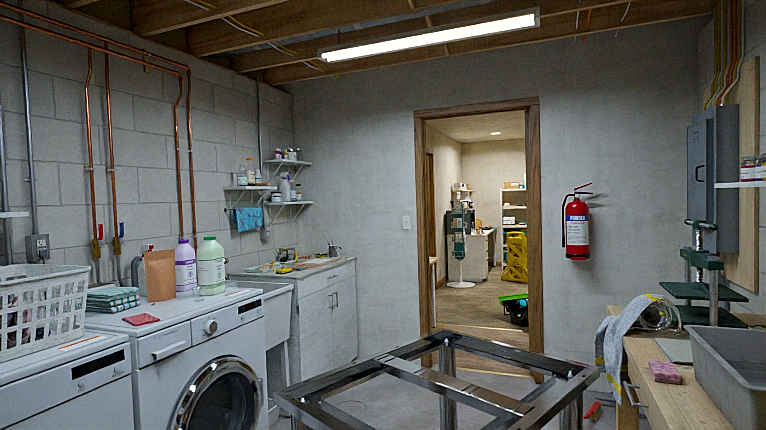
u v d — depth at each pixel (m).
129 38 2.307
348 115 3.556
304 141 3.735
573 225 2.785
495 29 2.103
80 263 2.048
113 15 2.327
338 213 3.641
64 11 1.998
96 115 2.132
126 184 2.277
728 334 1.164
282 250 3.418
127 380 1.394
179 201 2.586
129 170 2.295
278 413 2.676
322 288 3.057
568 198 2.939
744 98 1.956
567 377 1.490
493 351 1.760
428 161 6.243
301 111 3.731
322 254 3.561
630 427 1.927
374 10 2.295
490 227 7.763
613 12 2.562
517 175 7.941
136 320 1.536
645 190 2.760
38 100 1.891
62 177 1.979
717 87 2.266
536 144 2.988
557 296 2.999
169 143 2.540
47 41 1.928
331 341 3.169
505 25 2.083
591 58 2.840
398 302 3.469
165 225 2.504
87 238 2.081
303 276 2.803
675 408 1.037
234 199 3.056
